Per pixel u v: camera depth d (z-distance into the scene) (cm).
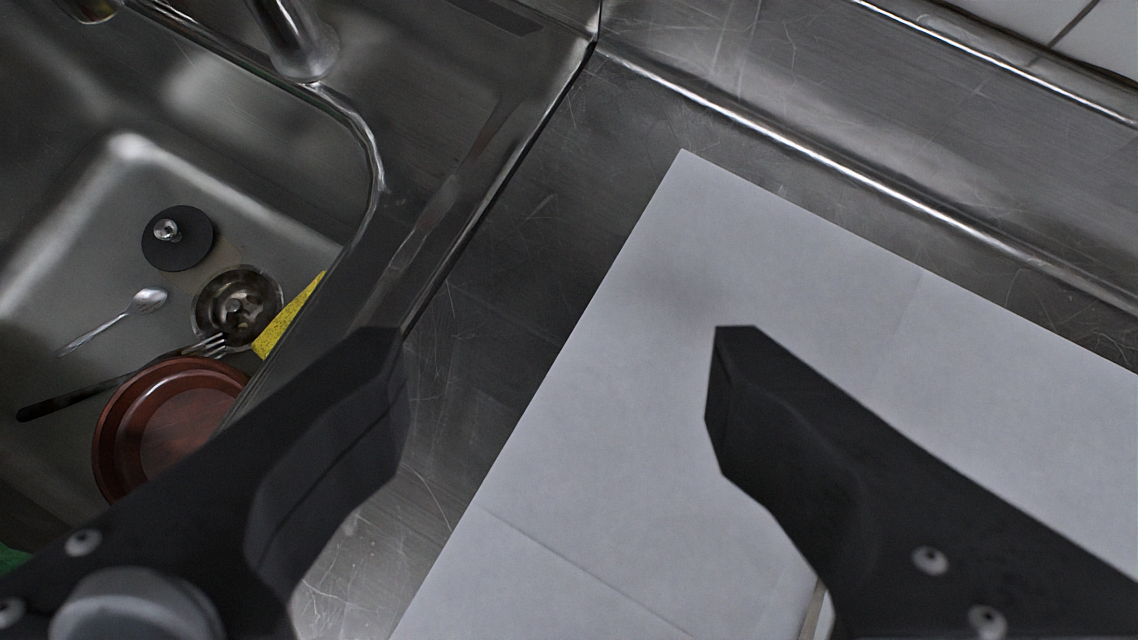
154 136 67.0
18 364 62.8
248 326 65.7
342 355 13.9
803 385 12.9
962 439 34.7
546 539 33.7
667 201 38.4
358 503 13.6
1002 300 36.6
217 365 56.5
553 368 36.0
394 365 14.2
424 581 33.3
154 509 10.0
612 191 38.6
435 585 33.3
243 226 66.1
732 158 39.1
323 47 40.7
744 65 36.2
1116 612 8.5
